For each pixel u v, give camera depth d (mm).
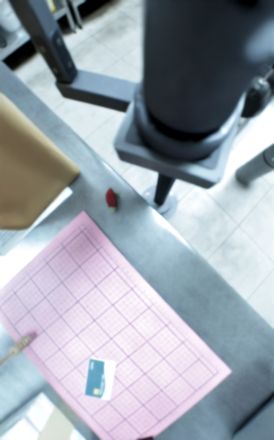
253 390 207
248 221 1138
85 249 225
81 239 226
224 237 1126
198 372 208
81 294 219
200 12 58
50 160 169
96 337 212
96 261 223
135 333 213
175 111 99
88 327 214
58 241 226
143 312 217
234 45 60
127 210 234
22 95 255
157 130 123
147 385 206
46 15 119
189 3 58
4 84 258
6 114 102
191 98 86
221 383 209
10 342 213
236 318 219
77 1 1136
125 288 220
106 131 1205
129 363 209
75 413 203
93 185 238
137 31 1317
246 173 1039
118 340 212
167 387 205
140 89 127
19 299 217
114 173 240
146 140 140
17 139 122
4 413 201
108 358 209
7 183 146
